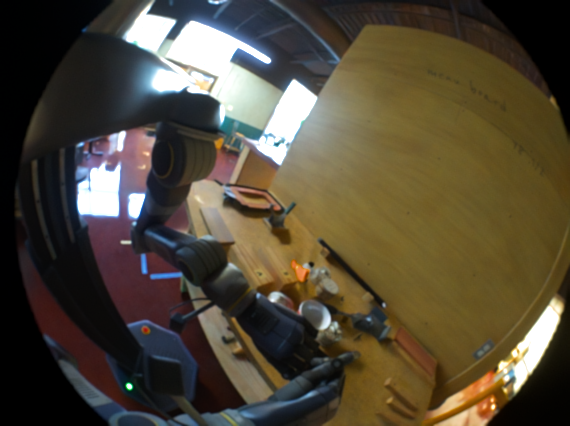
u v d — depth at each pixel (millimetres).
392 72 647
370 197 762
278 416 79
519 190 273
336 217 877
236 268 251
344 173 857
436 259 543
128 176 1658
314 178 983
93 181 1116
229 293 214
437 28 832
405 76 602
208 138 233
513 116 226
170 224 1563
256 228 732
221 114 247
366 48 730
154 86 100
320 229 938
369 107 759
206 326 759
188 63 2992
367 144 774
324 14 1374
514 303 225
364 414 201
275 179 1206
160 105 133
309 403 97
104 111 51
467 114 421
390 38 604
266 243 678
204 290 223
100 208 1016
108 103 51
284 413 83
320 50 3515
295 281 516
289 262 647
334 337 376
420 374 329
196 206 631
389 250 687
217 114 230
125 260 918
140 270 963
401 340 475
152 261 1104
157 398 259
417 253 602
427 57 486
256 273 465
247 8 2062
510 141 278
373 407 222
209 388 581
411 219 631
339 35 1759
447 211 526
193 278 214
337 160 887
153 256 1146
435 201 563
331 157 912
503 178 335
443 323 466
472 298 400
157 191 249
